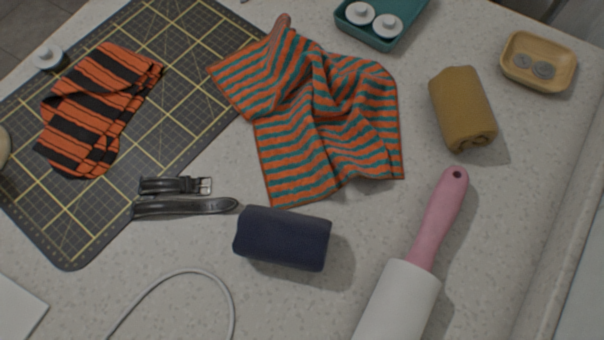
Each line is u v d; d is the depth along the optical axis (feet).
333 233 1.305
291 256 1.123
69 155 1.389
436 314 1.202
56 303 1.226
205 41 1.620
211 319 1.203
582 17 2.703
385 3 1.688
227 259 1.275
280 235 1.131
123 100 1.480
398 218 1.323
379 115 1.472
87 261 1.269
